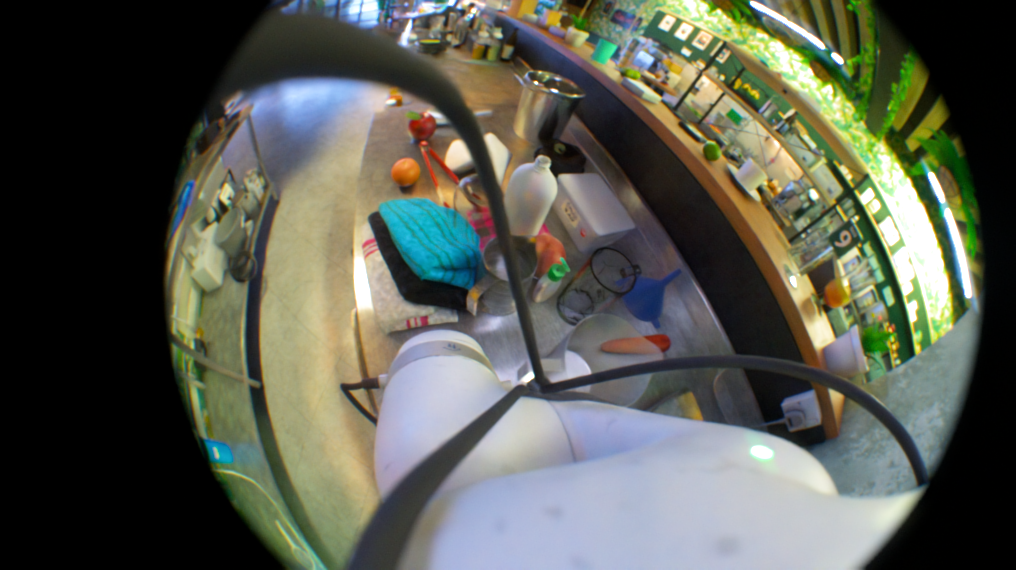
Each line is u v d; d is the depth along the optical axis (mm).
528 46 952
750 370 499
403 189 443
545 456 82
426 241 322
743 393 496
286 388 594
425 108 603
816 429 336
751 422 476
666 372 489
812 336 378
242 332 428
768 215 612
